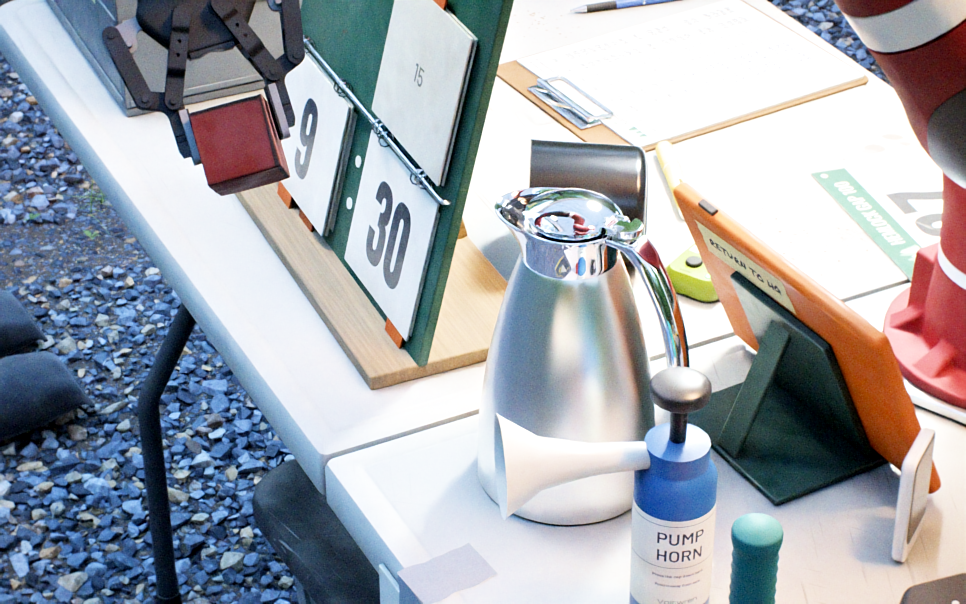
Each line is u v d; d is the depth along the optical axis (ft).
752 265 5.416
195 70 7.142
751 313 5.603
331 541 7.564
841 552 5.267
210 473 9.554
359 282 6.182
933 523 5.357
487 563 5.236
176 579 8.679
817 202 6.645
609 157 6.172
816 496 5.448
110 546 9.157
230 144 4.784
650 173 6.799
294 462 7.908
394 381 5.852
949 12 4.506
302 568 7.433
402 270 5.895
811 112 7.124
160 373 8.132
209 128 4.786
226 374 10.207
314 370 5.921
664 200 6.661
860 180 6.743
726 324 6.093
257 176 4.846
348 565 7.453
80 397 9.770
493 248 6.437
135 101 4.825
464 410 5.770
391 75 5.906
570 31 7.632
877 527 5.345
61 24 7.706
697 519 4.831
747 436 5.529
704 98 7.164
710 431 5.644
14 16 7.763
